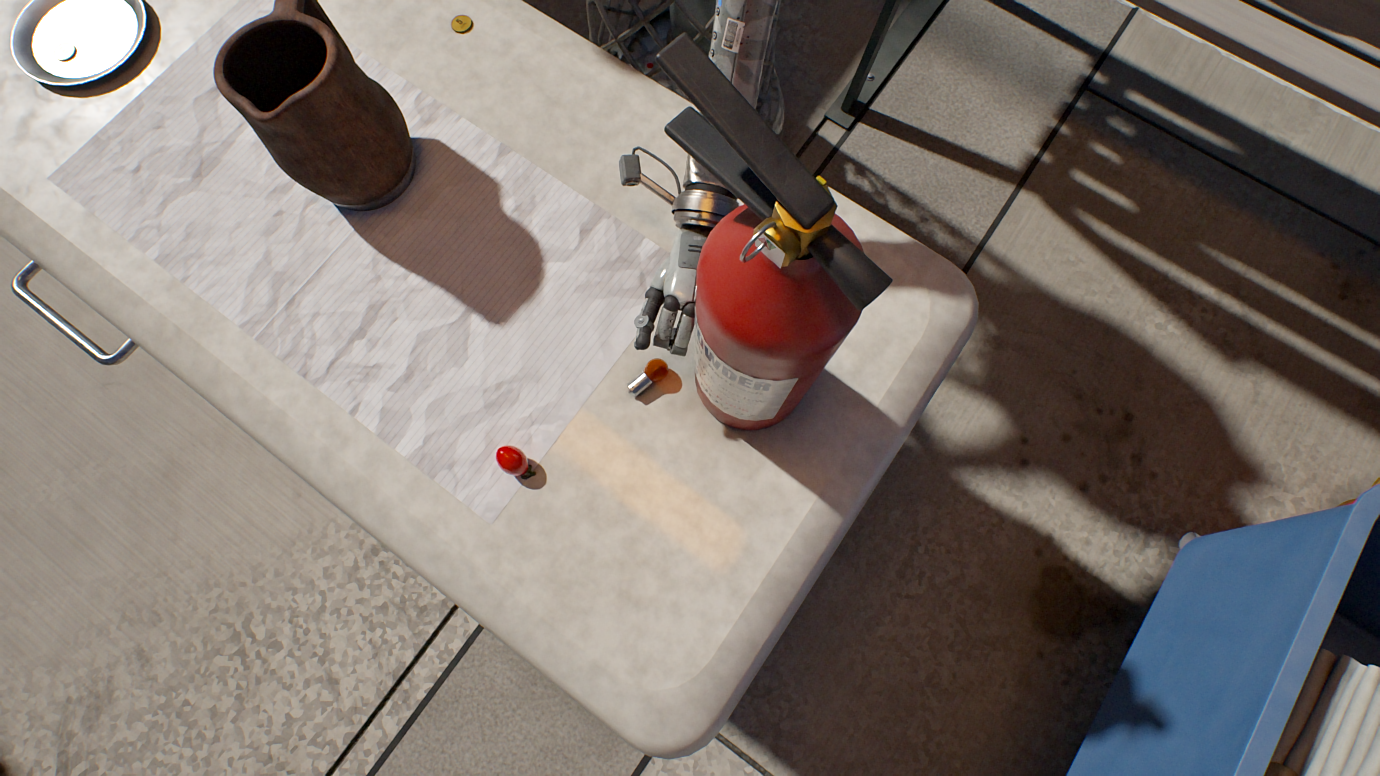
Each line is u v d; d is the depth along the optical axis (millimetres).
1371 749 596
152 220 735
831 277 357
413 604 1205
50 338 1343
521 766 1134
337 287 713
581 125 763
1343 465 1259
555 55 789
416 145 758
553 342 695
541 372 686
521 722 1152
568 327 699
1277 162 1429
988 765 1130
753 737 1144
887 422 675
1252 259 1371
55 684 1174
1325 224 1390
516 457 637
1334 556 615
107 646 1189
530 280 713
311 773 1134
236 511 1250
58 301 1364
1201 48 1507
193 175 749
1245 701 622
